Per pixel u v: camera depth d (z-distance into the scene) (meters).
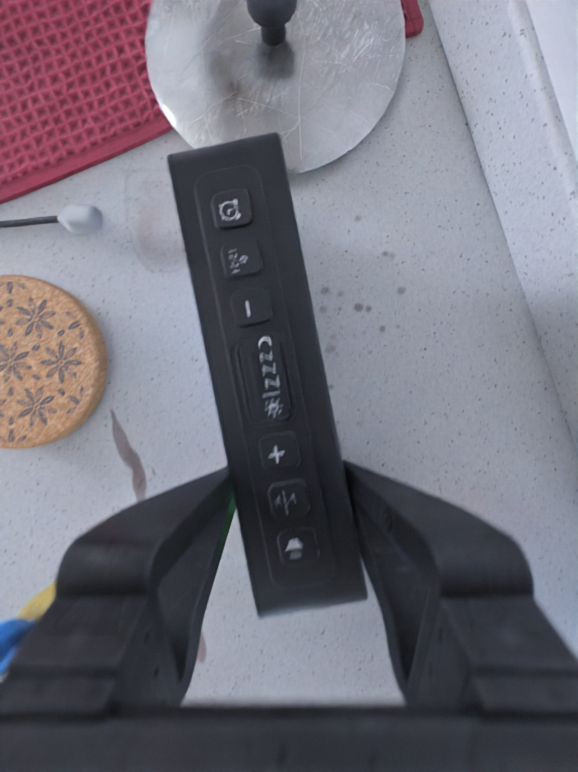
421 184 0.182
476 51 0.159
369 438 0.186
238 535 0.189
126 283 0.187
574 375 0.166
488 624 0.059
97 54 0.181
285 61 0.172
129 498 0.190
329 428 0.116
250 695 0.191
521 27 0.136
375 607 0.188
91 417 0.189
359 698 0.189
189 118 0.175
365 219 0.183
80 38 0.181
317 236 0.184
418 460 0.186
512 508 0.185
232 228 0.115
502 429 0.184
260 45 0.172
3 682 0.052
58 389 0.178
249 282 0.115
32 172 0.183
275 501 0.116
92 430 0.189
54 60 0.182
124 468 0.189
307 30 0.171
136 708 0.051
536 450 0.184
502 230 0.182
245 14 0.172
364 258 0.184
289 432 0.117
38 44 0.182
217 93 0.173
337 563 0.117
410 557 0.076
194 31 0.173
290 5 0.153
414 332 0.184
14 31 0.182
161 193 0.185
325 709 0.051
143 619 0.062
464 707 0.051
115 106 0.181
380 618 0.188
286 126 0.173
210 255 0.115
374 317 0.184
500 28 0.144
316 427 0.116
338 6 0.171
